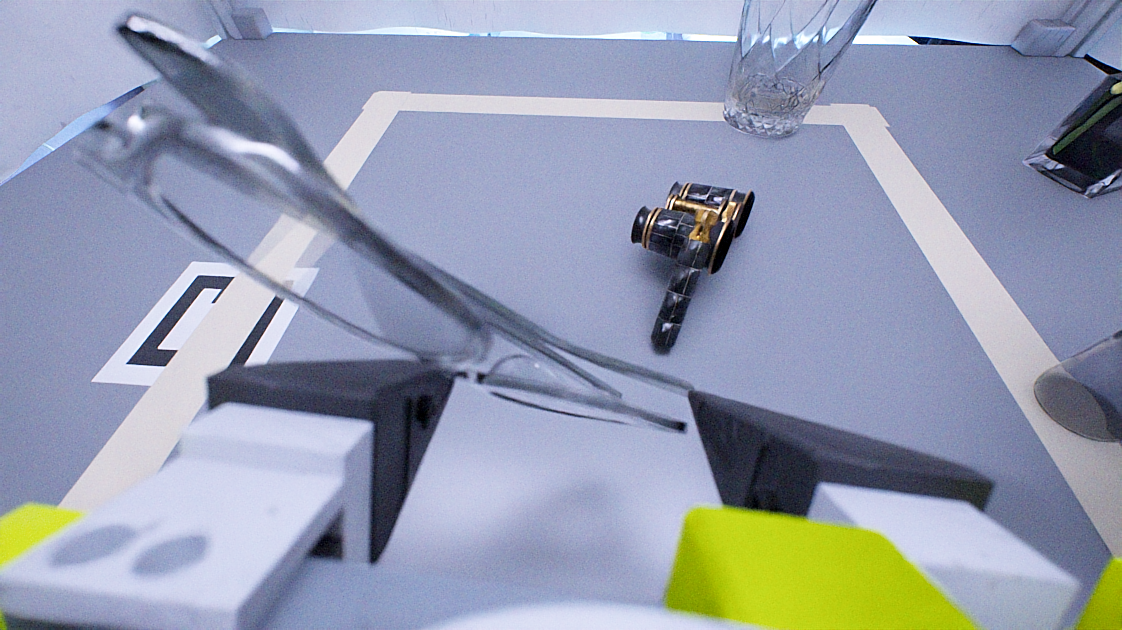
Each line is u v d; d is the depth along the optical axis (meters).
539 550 0.173
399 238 0.293
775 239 0.285
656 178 0.330
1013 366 0.221
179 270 0.278
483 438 0.203
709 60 0.462
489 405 0.214
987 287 0.254
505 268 0.273
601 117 0.390
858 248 0.278
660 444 0.200
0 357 0.238
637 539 0.175
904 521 0.056
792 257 0.274
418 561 0.172
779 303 0.251
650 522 0.179
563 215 0.305
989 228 0.287
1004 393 0.212
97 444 0.205
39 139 0.379
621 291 0.259
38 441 0.207
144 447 0.204
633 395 0.216
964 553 0.051
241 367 0.067
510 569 0.169
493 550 0.174
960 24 0.471
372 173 0.342
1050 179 0.319
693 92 0.417
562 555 0.172
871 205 0.304
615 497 0.185
